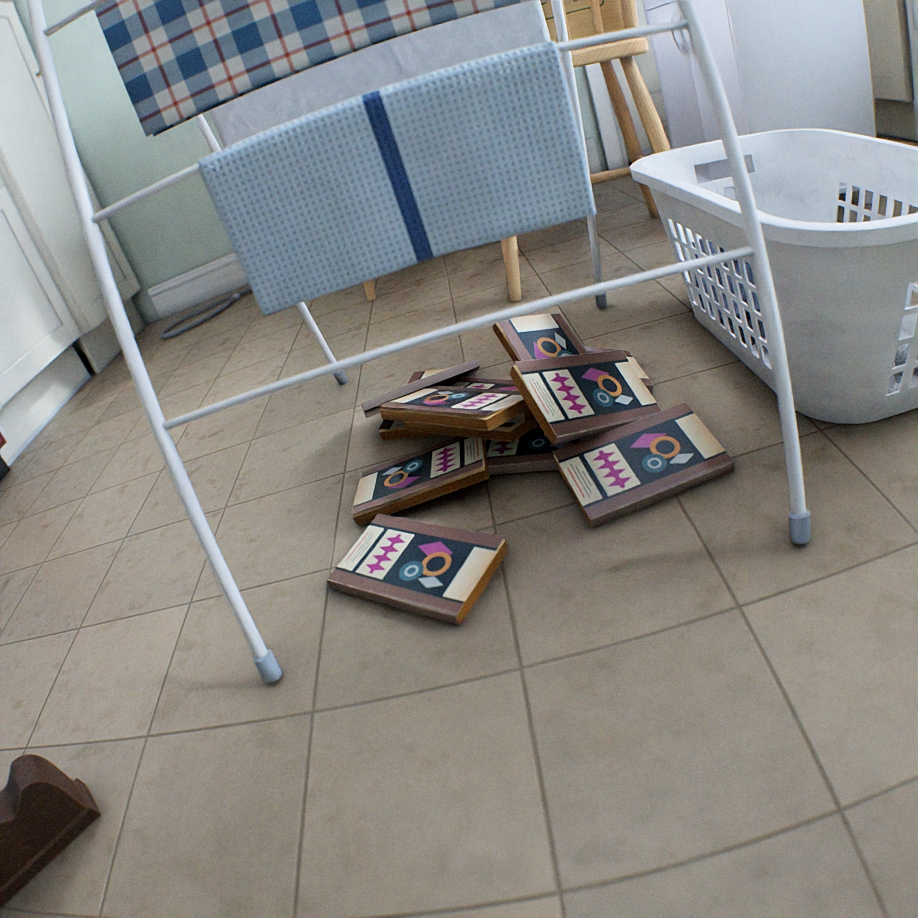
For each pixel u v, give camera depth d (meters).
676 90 1.415
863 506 0.528
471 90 0.415
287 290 0.497
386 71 0.659
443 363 1.069
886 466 0.557
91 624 0.743
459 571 0.611
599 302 1.058
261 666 0.562
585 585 0.568
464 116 0.426
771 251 0.548
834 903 0.280
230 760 0.510
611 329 0.991
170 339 1.923
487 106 0.423
